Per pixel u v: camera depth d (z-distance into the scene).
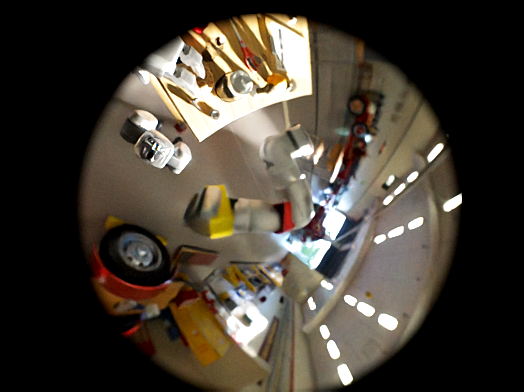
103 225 0.331
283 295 10.081
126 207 0.508
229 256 2.526
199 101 0.185
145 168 0.551
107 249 0.240
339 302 5.082
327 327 3.871
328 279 9.586
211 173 1.147
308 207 0.207
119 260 0.293
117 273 0.239
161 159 0.228
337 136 4.301
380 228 6.054
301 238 9.760
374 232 6.738
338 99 2.305
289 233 6.785
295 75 0.301
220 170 1.221
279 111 1.277
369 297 3.024
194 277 1.811
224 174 1.298
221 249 2.107
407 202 3.715
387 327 1.209
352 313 3.293
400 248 3.033
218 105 0.230
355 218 13.433
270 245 4.871
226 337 1.152
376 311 2.152
